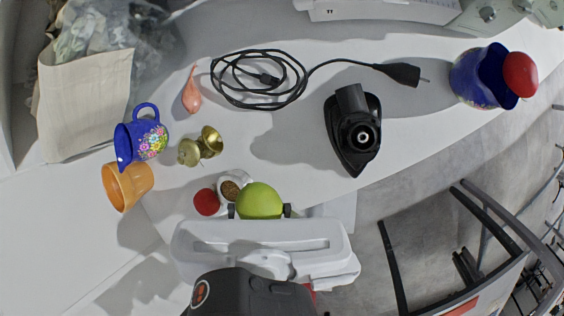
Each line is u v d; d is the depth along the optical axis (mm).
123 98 258
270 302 98
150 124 353
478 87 137
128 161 353
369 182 310
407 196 956
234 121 358
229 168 388
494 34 116
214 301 85
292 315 93
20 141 175
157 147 370
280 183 362
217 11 309
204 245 173
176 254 145
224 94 326
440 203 887
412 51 230
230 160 383
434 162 857
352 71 274
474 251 824
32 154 214
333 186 332
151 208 528
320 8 206
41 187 235
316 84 297
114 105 255
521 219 573
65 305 156
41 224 203
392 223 1023
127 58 212
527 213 531
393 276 611
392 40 236
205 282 101
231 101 343
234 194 355
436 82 228
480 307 247
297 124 324
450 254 912
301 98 311
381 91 267
